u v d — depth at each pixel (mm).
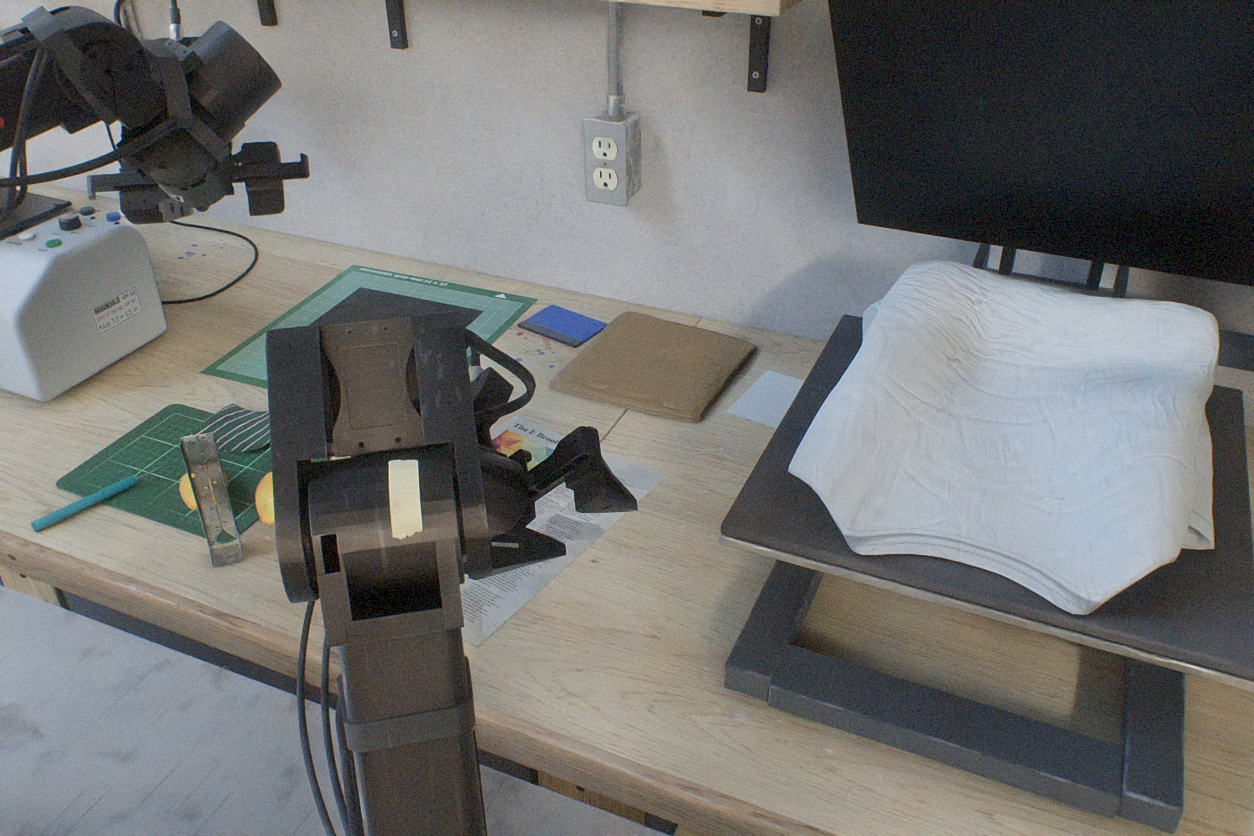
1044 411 894
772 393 1277
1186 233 924
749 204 1339
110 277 1299
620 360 1329
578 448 775
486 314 1450
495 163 1466
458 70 1418
